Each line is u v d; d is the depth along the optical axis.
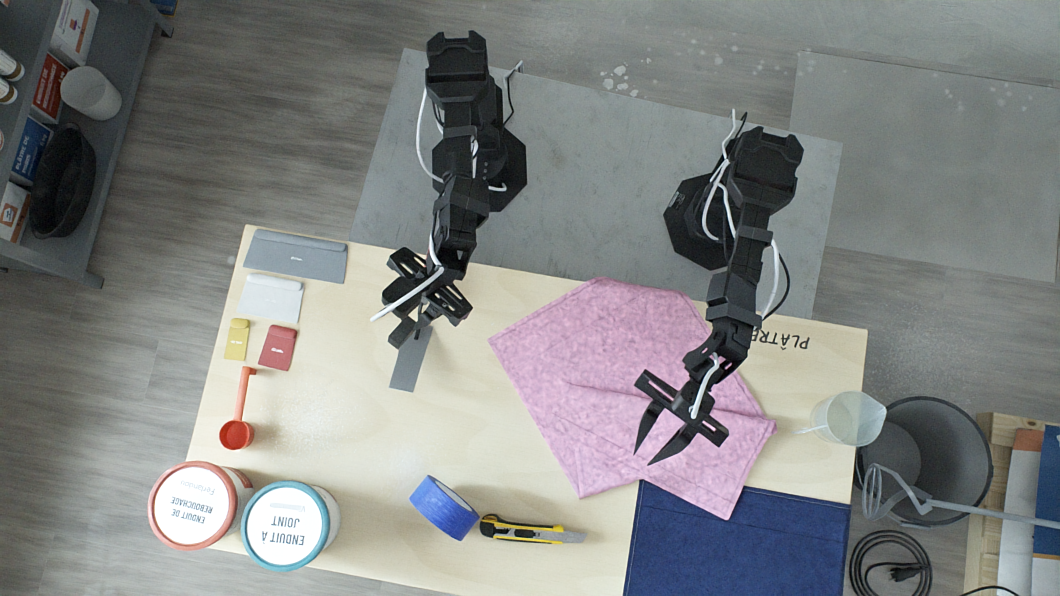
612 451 1.424
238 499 1.336
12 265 2.206
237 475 1.388
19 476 2.221
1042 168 2.325
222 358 1.480
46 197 2.197
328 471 1.439
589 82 2.397
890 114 2.364
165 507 1.309
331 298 1.497
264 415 1.460
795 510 1.408
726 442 1.414
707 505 1.409
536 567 1.402
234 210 2.348
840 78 2.388
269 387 1.469
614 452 1.423
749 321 1.124
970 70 2.379
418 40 2.433
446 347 1.475
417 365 1.439
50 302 2.309
